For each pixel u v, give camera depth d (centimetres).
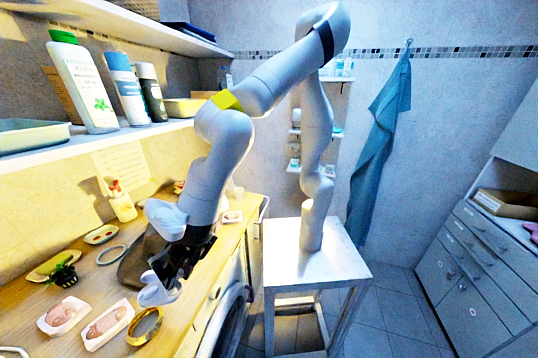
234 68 116.1
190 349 55.2
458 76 90.8
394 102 95.3
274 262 62.3
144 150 91.5
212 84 124.6
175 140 110.7
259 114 29.3
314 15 32.8
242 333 111.3
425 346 107.9
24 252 56.4
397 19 86.8
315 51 30.6
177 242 28.4
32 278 54.3
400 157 115.6
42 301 49.3
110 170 77.2
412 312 124.5
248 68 114.0
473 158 105.7
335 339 81.8
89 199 71.3
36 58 53.7
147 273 32.3
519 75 85.2
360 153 120.9
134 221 79.3
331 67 95.8
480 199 101.6
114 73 48.7
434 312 124.9
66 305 46.0
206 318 62.7
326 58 33.2
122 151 81.0
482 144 101.4
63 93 51.9
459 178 112.6
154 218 24.4
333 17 30.7
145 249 56.9
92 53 66.3
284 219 83.1
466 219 104.9
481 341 87.8
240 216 81.5
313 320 118.6
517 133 84.2
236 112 24.1
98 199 74.3
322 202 55.0
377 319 120.1
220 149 23.7
